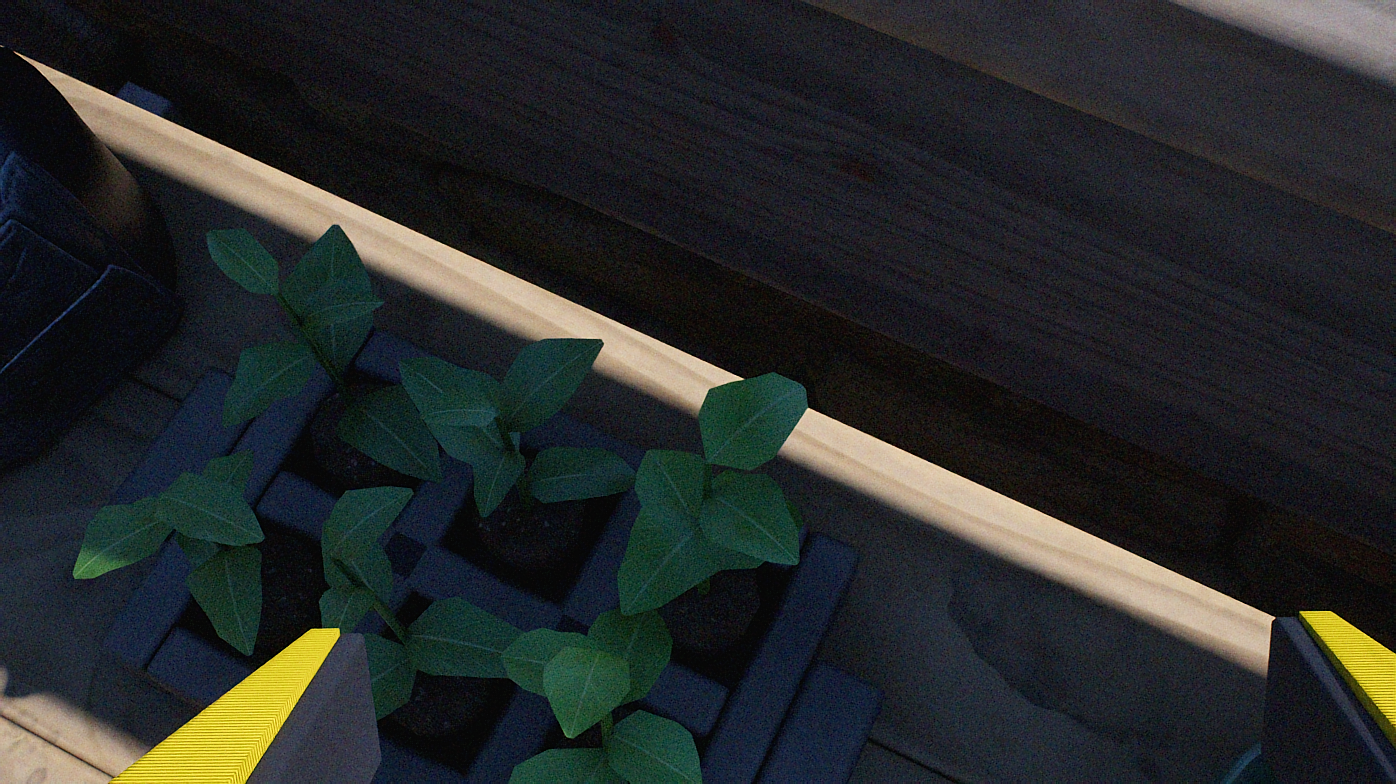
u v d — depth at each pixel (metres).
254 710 0.097
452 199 0.908
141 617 0.439
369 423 0.427
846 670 0.476
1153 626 0.484
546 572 0.461
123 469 0.503
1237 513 0.831
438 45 0.535
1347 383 0.454
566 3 0.476
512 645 0.351
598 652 0.333
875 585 0.489
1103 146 0.414
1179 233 0.430
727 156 0.508
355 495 0.338
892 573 0.491
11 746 0.461
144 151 0.561
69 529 0.493
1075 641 0.482
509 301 0.534
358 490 0.338
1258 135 0.146
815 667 0.436
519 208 0.883
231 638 0.379
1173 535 0.850
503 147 0.578
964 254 0.491
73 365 0.488
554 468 0.429
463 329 0.529
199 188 0.554
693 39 0.461
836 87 0.447
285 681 0.101
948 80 0.421
